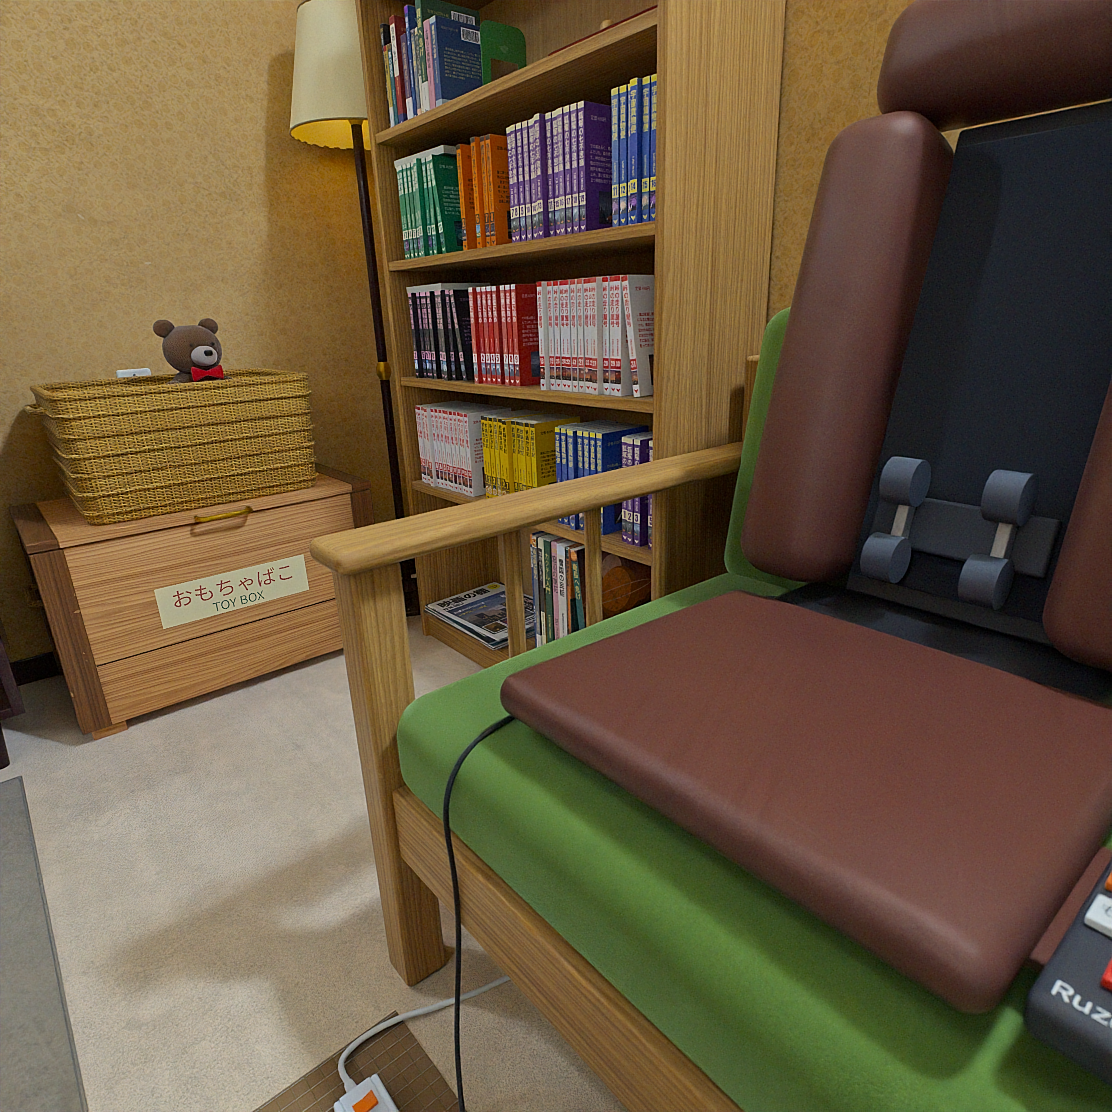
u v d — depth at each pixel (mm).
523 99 1168
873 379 737
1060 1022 328
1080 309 652
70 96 1448
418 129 1333
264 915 972
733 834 441
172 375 1620
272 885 1024
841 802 449
